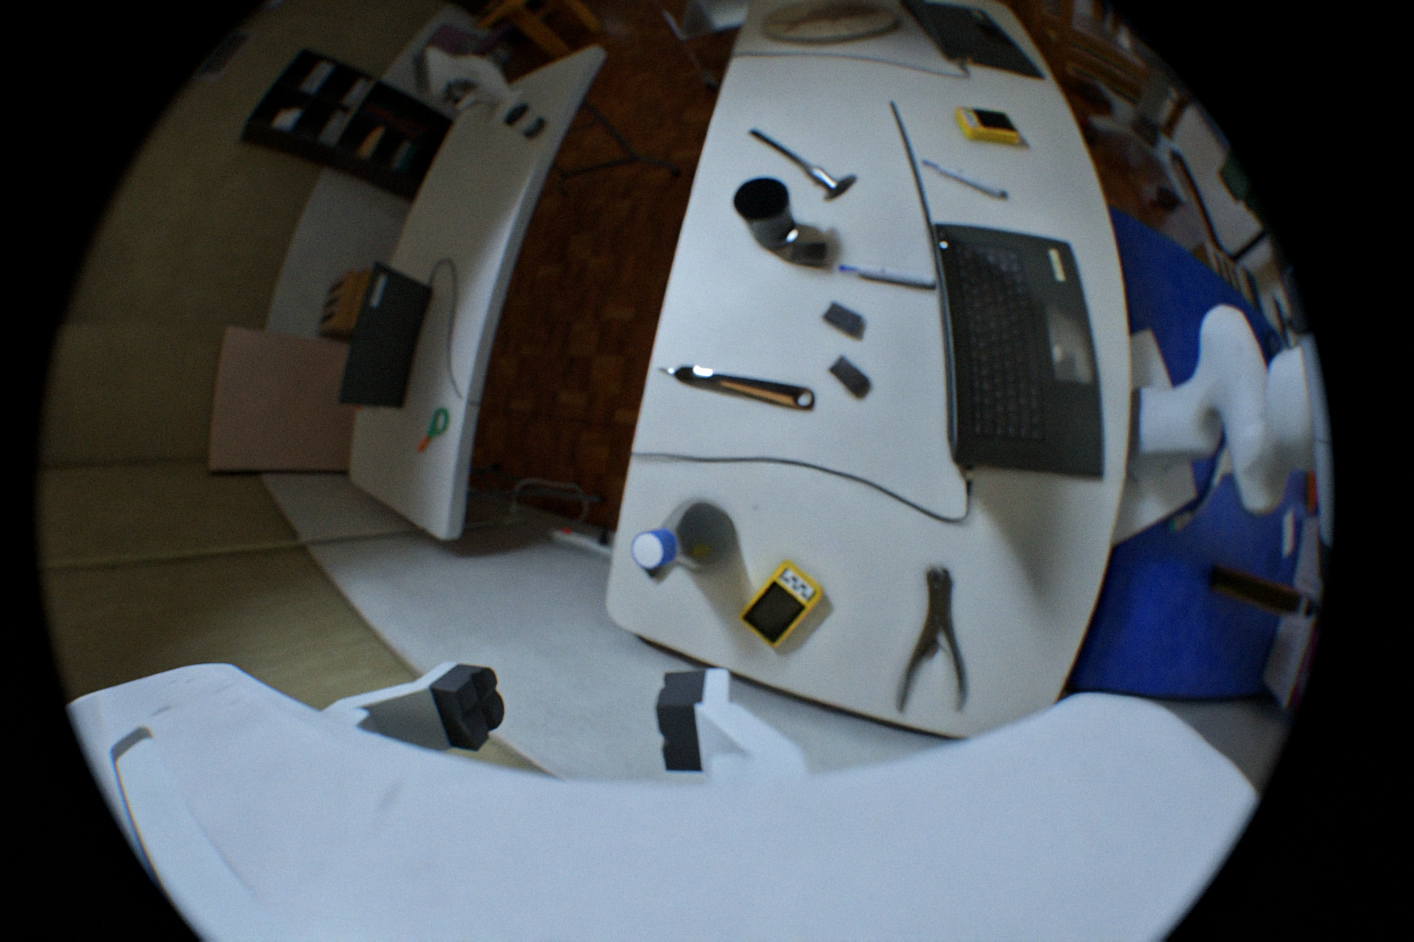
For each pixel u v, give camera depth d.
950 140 0.386
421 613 0.610
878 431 0.489
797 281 0.522
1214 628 0.301
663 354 0.613
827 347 0.511
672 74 1.358
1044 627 0.388
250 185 0.878
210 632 0.285
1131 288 0.421
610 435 1.523
